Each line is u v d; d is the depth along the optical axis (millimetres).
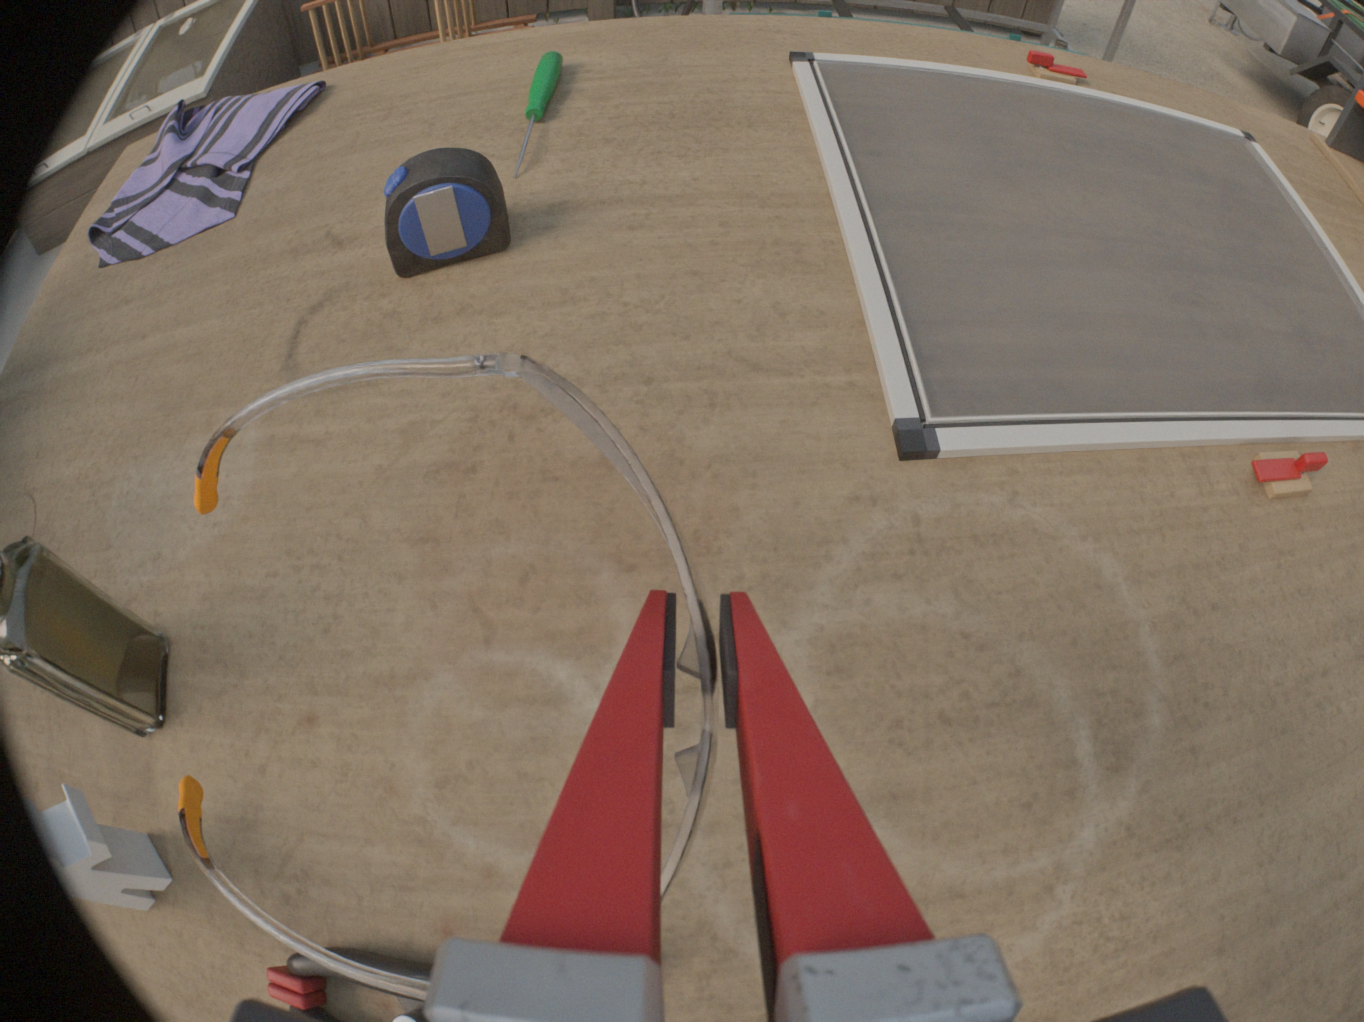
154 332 353
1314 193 569
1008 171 477
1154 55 2563
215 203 411
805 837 82
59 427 311
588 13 2041
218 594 284
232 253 388
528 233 404
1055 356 395
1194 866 268
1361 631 332
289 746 258
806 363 374
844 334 386
